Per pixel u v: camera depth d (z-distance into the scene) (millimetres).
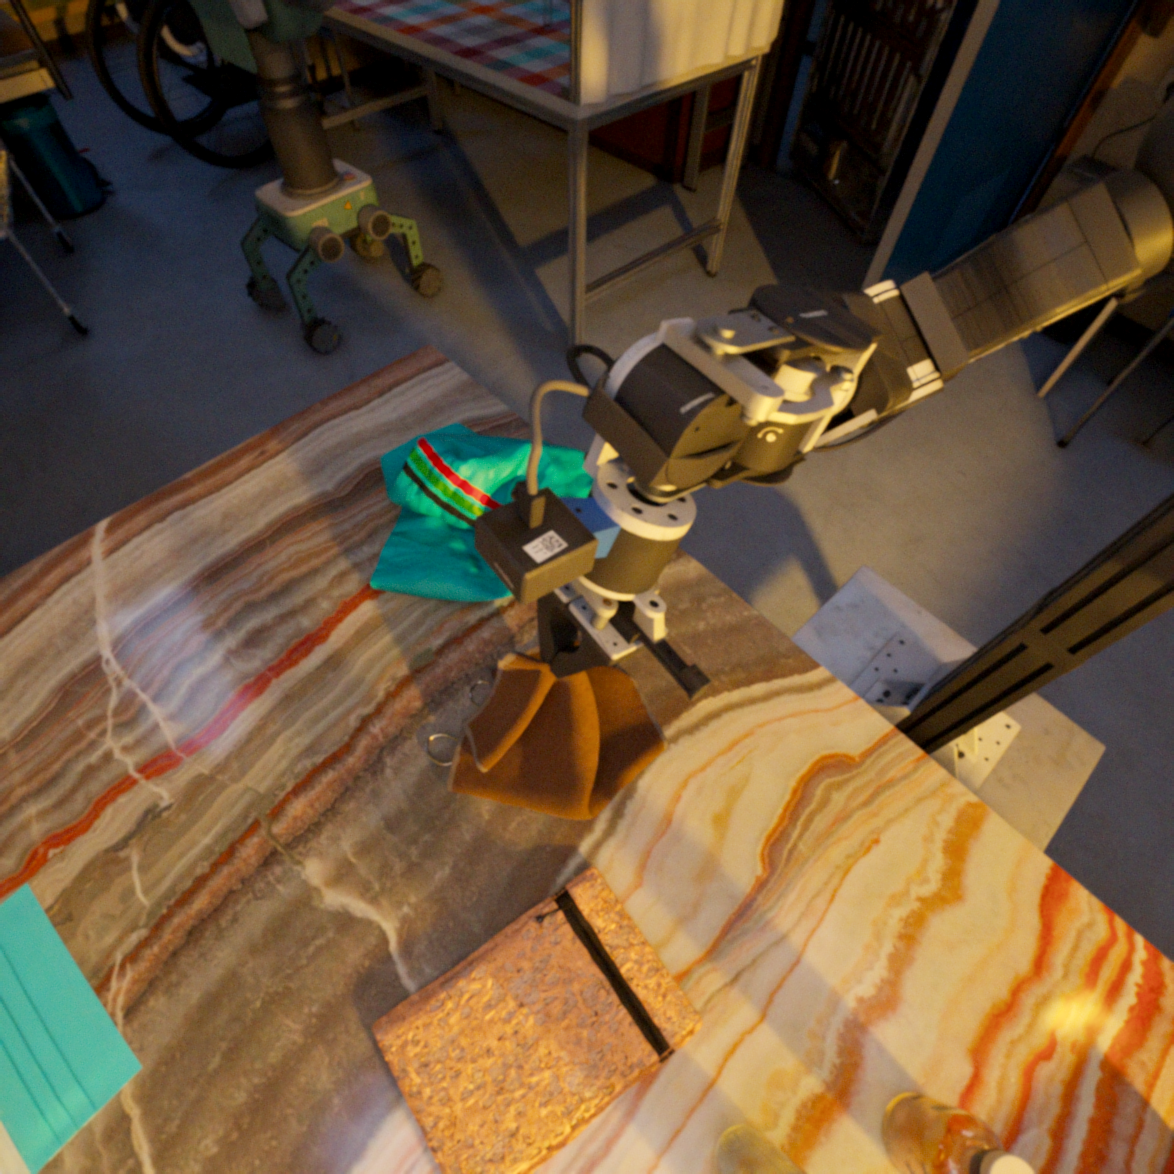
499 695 478
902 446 1833
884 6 2000
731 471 338
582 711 448
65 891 445
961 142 1432
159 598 581
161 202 2571
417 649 557
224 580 593
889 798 492
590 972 418
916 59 1926
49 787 485
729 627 573
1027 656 616
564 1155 372
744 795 493
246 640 559
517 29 1657
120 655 549
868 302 361
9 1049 389
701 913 448
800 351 279
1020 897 452
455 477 572
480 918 444
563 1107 376
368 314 2136
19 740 505
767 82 2522
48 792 483
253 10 1318
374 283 2236
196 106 3115
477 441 633
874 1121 381
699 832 478
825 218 2531
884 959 431
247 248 1933
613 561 321
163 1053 395
